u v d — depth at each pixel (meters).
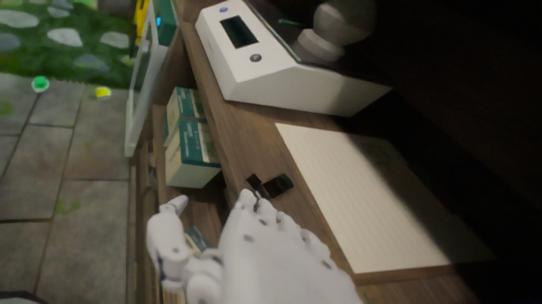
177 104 0.605
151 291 0.621
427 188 0.363
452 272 0.264
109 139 1.268
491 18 0.375
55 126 1.230
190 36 0.510
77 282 0.805
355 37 0.313
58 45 1.715
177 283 0.109
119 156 1.212
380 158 0.387
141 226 0.822
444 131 0.391
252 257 0.101
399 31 0.471
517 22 0.350
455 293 0.249
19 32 1.686
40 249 0.839
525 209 0.324
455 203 0.350
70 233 0.902
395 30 0.478
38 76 1.449
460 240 0.304
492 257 0.300
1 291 0.692
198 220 0.560
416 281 0.244
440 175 0.409
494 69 0.348
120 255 0.901
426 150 0.431
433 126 0.426
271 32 0.394
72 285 0.796
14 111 1.210
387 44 0.489
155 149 0.674
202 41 0.487
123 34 2.127
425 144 0.433
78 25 2.006
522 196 0.313
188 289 0.097
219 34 0.430
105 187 1.073
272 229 0.141
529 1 0.342
